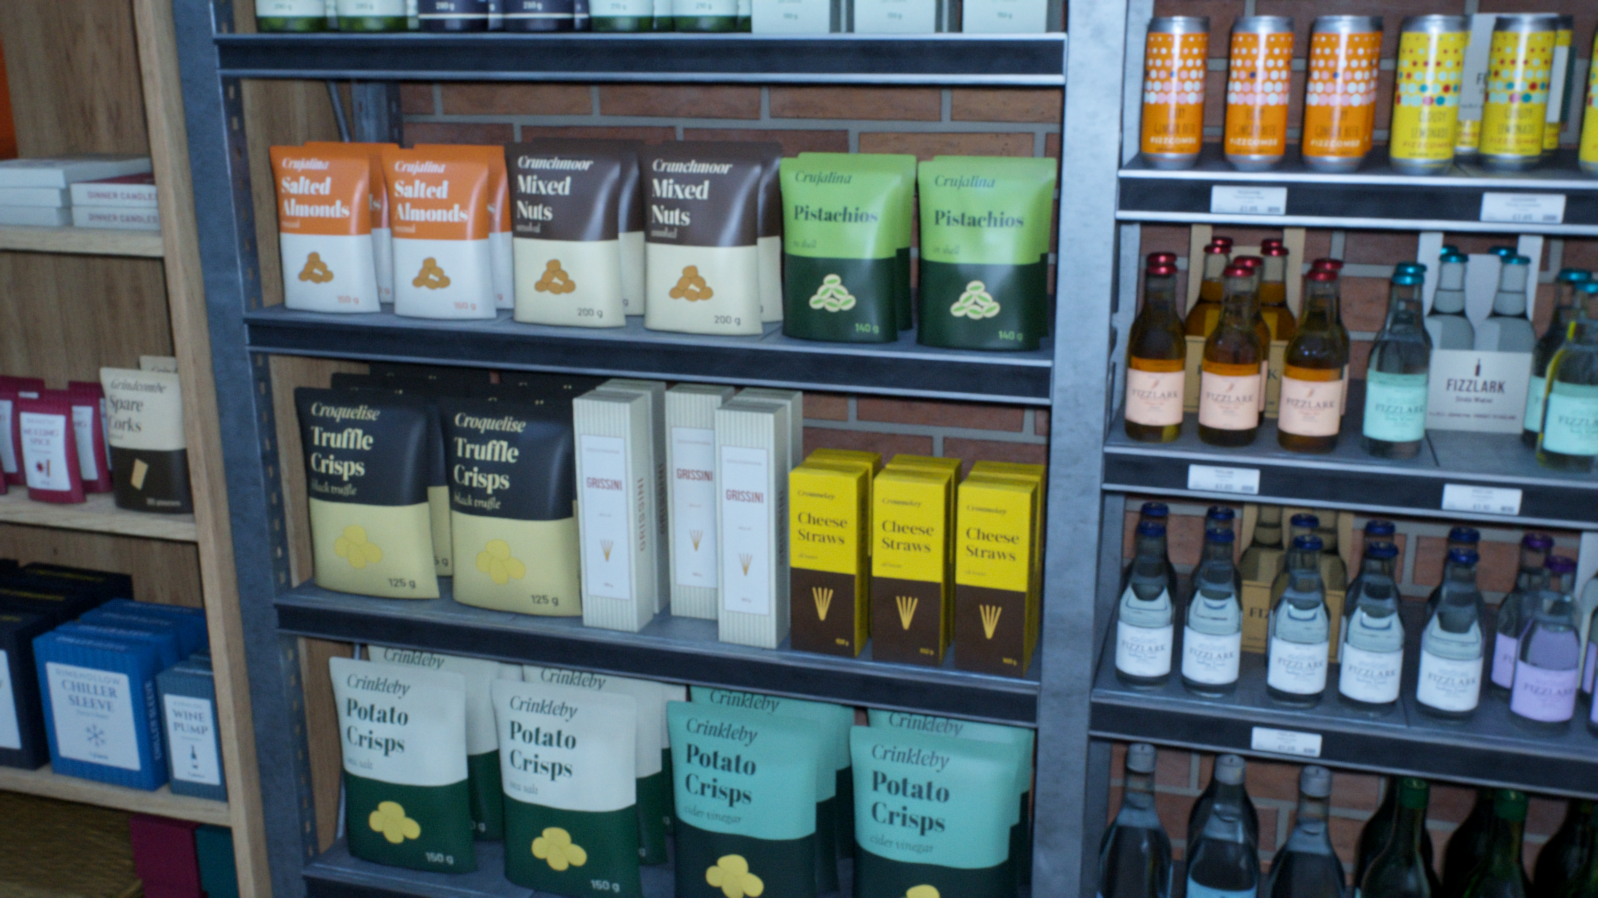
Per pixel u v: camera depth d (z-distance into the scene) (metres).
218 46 1.602
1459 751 1.415
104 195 1.749
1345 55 1.308
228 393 1.716
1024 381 1.447
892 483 1.536
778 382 1.513
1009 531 1.512
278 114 1.835
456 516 1.706
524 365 1.590
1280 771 1.873
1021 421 1.852
